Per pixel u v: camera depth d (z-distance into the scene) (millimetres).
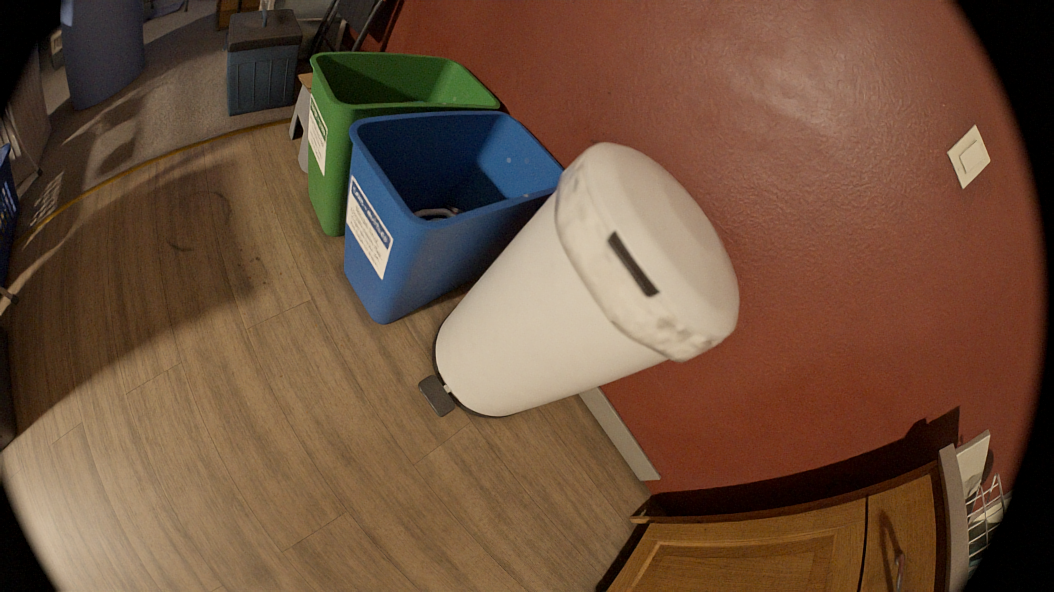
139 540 192
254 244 633
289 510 439
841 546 222
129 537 176
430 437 665
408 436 642
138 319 391
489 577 553
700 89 416
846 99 239
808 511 365
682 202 363
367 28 755
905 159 193
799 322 442
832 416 417
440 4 670
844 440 397
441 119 543
